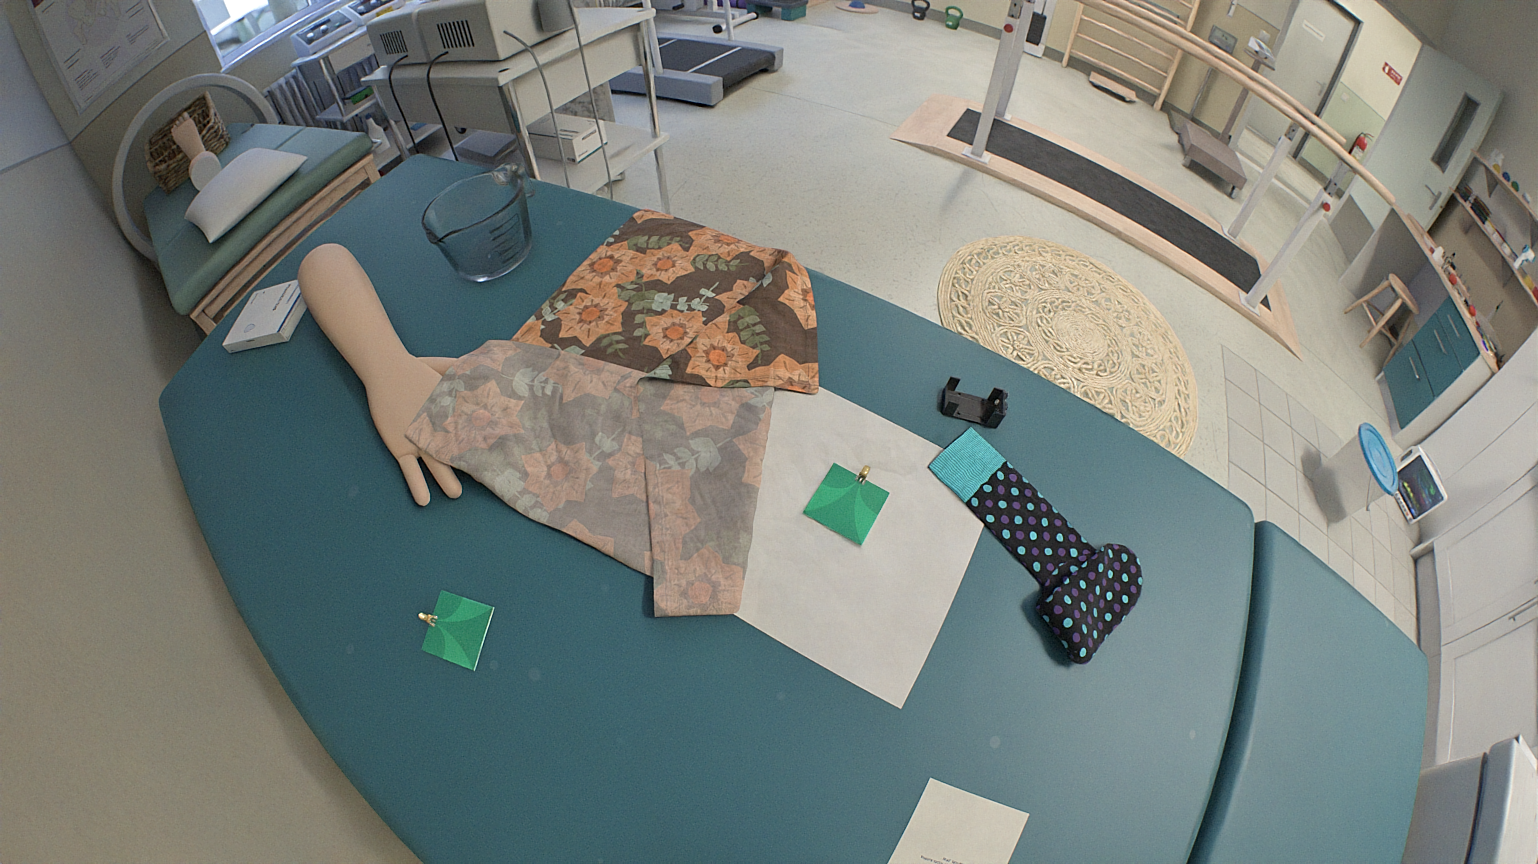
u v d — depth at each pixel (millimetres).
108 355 484
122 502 324
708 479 416
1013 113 2296
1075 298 1493
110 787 105
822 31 2971
